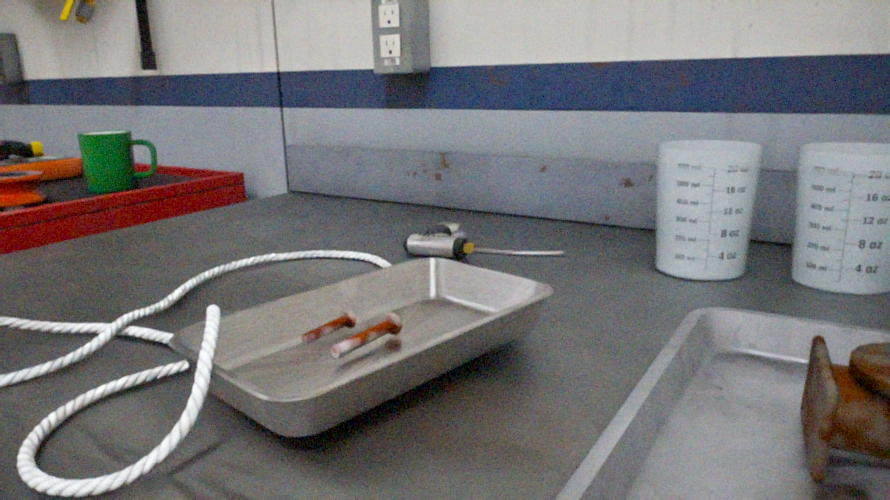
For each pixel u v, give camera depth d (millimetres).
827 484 312
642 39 793
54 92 1550
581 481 275
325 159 1084
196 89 1266
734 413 378
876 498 302
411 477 332
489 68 914
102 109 1456
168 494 323
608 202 834
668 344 407
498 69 907
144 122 1382
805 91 712
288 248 776
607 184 829
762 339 450
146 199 1039
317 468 342
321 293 492
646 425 339
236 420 391
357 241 799
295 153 1119
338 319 481
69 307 595
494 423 381
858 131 694
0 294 635
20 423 394
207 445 366
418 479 330
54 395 428
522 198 900
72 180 1258
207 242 814
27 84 1610
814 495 305
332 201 1053
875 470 322
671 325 518
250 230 871
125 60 1369
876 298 564
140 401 417
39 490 323
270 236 836
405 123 1013
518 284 506
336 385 340
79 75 1476
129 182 1120
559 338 499
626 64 810
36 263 739
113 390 423
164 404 413
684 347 411
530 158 882
